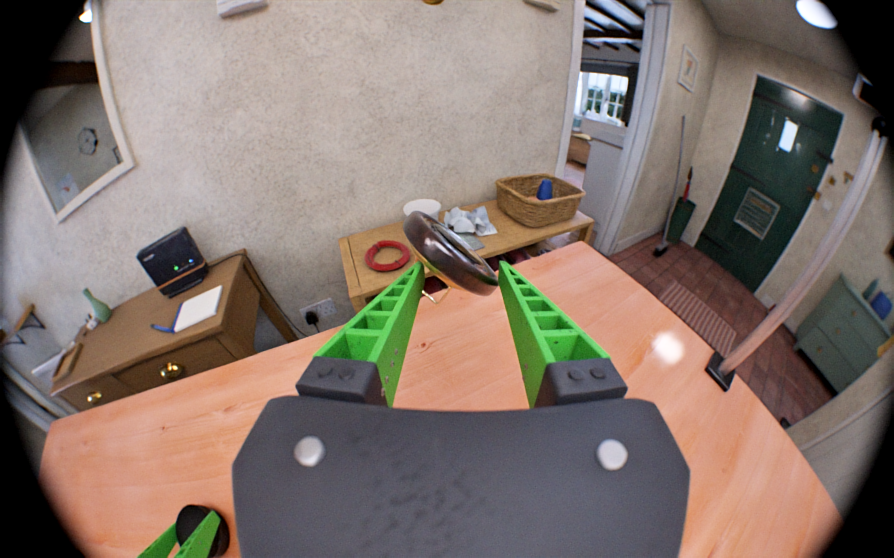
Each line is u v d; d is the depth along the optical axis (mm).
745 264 1518
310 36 402
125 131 249
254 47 350
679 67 940
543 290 445
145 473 138
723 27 711
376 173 740
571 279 467
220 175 498
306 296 883
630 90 2782
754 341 210
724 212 1628
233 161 499
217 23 253
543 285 455
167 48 210
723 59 954
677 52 852
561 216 842
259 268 722
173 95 296
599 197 2039
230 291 493
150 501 112
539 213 774
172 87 282
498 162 915
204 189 489
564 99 840
